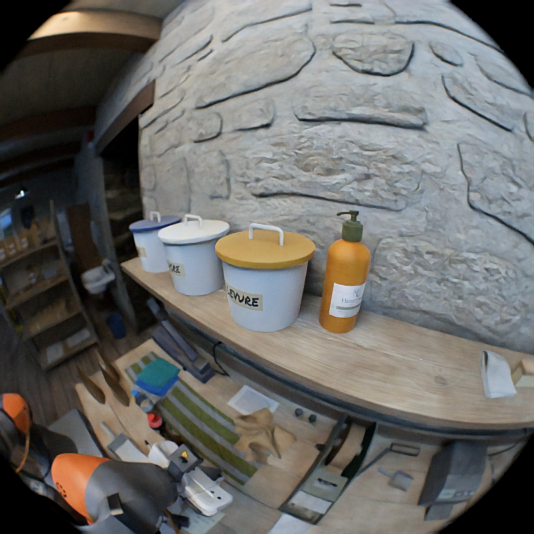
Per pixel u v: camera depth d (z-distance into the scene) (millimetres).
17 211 2163
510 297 186
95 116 1191
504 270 192
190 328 1003
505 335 196
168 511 173
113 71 731
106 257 1950
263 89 384
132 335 2112
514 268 172
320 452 448
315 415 583
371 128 297
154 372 780
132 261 695
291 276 331
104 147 1112
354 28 187
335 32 217
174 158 660
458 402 156
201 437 539
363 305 443
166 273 605
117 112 868
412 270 342
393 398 213
